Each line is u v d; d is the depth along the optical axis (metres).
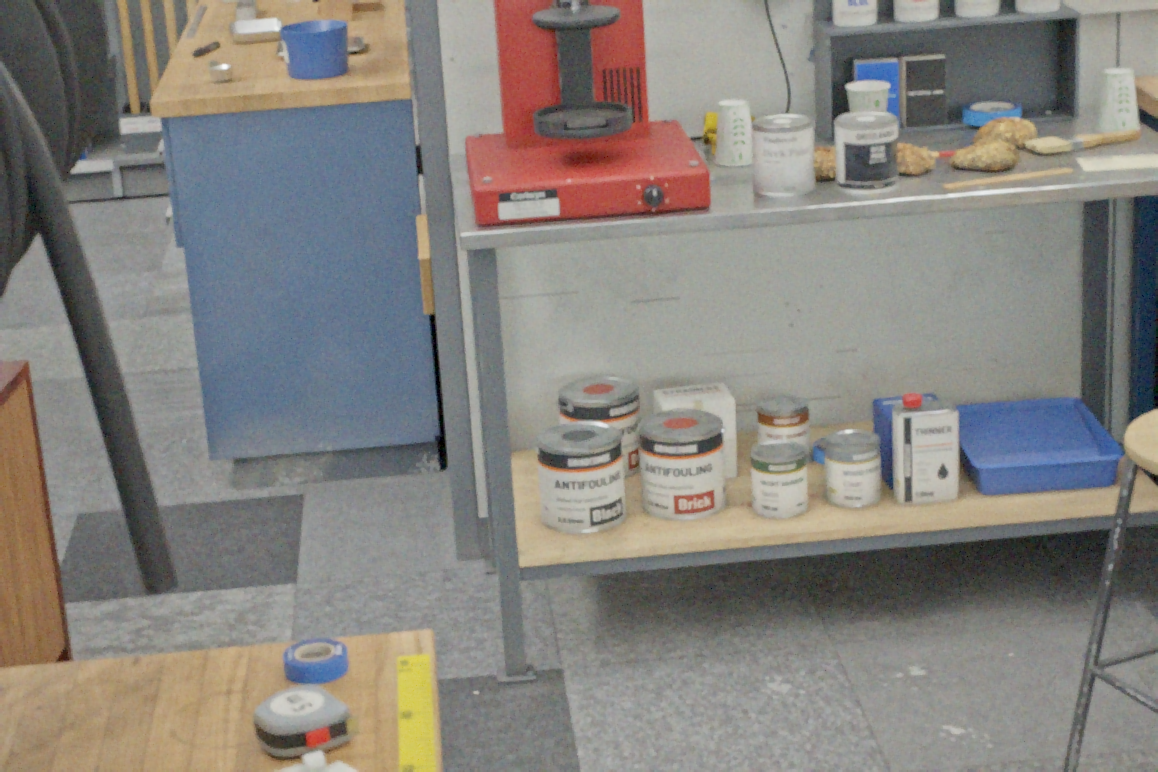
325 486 5.035
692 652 4.121
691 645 4.149
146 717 2.009
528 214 3.764
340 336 4.936
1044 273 4.493
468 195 3.983
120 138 8.005
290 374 4.955
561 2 3.853
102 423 1.594
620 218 3.768
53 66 1.601
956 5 4.193
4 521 3.881
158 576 1.633
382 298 4.915
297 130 4.777
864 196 3.809
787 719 3.851
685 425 4.101
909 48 4.274
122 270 6.882
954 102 4.316
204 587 4.538
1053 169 3.907
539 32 3.935
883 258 4.454
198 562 4.664
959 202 3.790
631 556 3.998
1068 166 3.921
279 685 2.054
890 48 4.271
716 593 4.361
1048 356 4.553
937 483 4.087
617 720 3.885
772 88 4.321
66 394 5.768
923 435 4.054
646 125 4.008
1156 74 4.377
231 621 4.373
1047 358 4.554
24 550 3.985
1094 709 3.819
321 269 4.882
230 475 5.138
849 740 3.767
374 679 2.054
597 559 3.994
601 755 3.769
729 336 4.480
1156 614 4.137
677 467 4.061
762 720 3.853
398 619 4.336
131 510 1.615
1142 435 3.304
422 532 4.745
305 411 4.986
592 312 4.439
